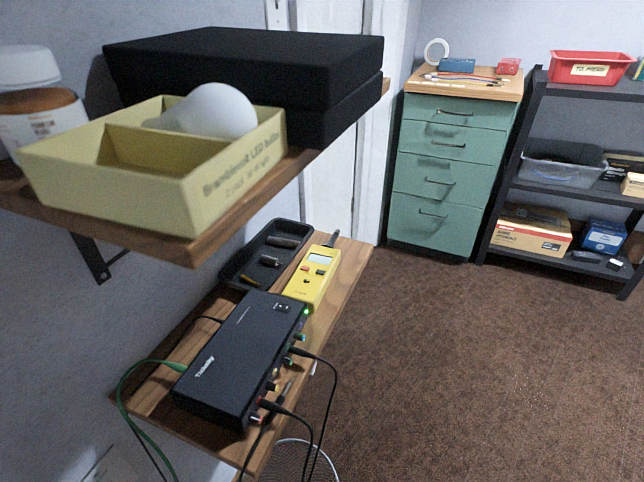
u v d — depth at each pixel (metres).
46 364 0.399
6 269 0.341
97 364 0.461
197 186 0.211
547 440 1.203
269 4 0.604
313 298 0.589
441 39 1.633
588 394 1.332
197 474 0.771
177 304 0.575
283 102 0.318
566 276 1.837
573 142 1.726
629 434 1.221
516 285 1.786
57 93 0.289
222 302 0.623
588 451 1.177
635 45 1.461
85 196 0.231
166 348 0.548
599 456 1.166
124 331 0.488
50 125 0.278
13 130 0.272
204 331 0.573
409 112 1.524
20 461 0.401
